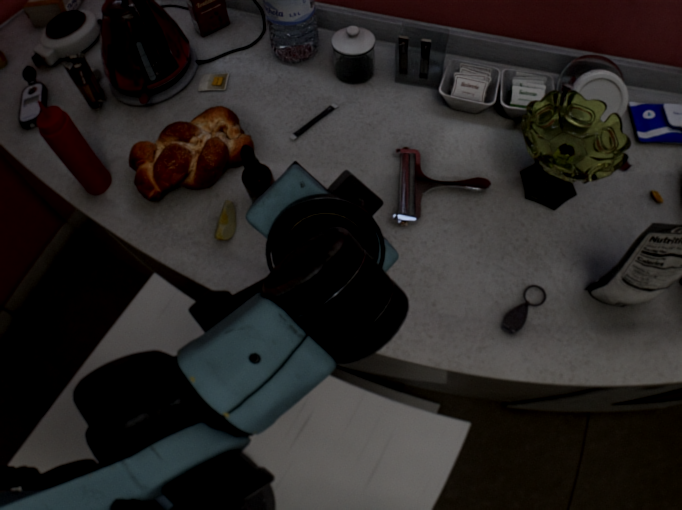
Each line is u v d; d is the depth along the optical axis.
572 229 0.530
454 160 0.648
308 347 0.119
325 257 0.135
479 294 0.454
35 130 0.613
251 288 0.194
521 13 0.791
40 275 0.940
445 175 0.623
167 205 0.539
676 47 0.725
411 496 0.209
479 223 0.549
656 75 0.754
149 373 0.091
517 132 0.698
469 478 0.597
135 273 1.087
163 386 0.087
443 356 0.383
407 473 0.237
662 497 0.374
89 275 1.030
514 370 0.360
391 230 0.539
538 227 0.538
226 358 0.102
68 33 0.789
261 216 0.227
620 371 0.334
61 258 1.050
